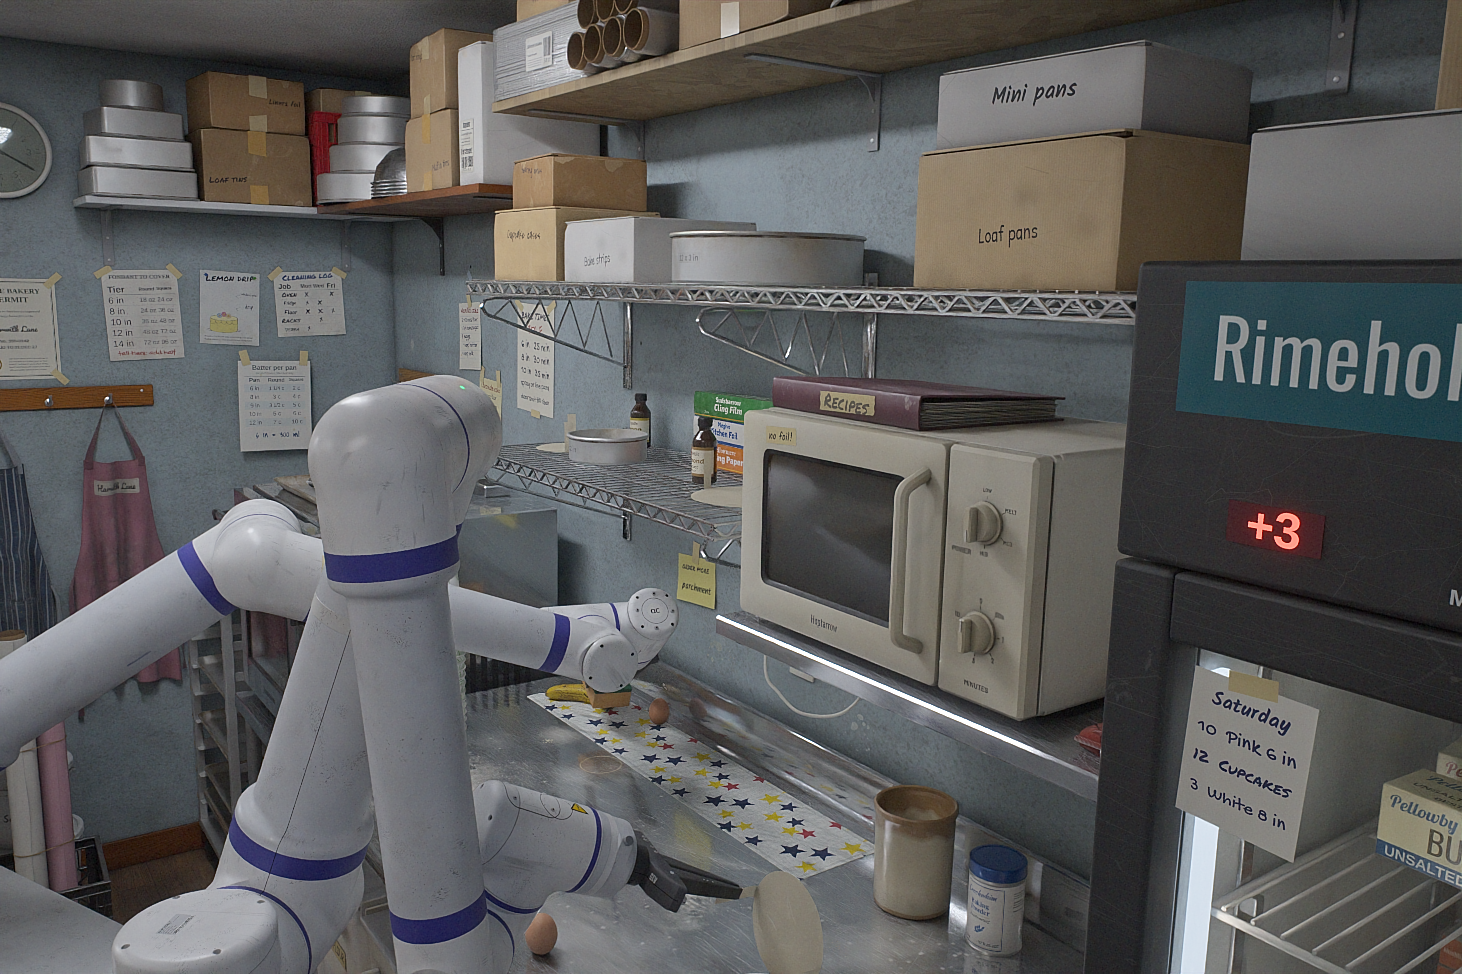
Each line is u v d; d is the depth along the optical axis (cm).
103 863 303.4
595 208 223.3
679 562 248.4
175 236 339.5
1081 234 119.0
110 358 333.9
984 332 173.0
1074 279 120.2
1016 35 156.2
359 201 302.7
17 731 173.0
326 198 312.8
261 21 283.9
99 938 165.7
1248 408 72.3
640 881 139.1
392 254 376.8
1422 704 65.3
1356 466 67.2
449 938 116.3
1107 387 156.0
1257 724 74.6
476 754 225.4
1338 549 68.5
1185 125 121.7
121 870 354.5
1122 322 111.1
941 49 166.3
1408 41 121.8
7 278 316.7
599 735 235.6
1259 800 75.0
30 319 321.3
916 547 129.7
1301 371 69.3
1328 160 72.7
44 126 316.5
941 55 170.5
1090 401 158.4
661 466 223.8
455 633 182.1
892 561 126.8
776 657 150.6
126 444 340.2
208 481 355.0
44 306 322.8
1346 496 67.8
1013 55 164.2
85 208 325.1
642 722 243.2
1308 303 68.7
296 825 128.6
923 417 134.5
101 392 333.3
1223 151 122.2
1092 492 120.5
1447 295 62.5
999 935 159.8
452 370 343.4
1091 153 117.2
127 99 308.1
